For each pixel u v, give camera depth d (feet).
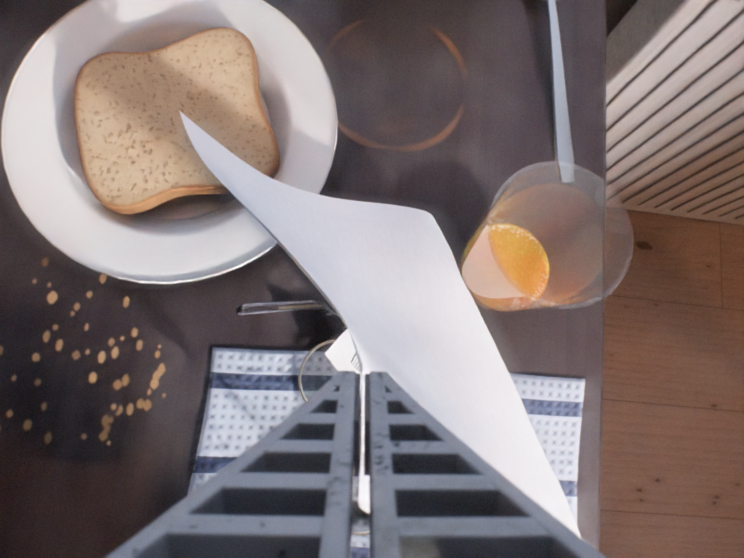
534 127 1.274
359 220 1.021
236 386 1.095
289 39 1.189
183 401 1.085
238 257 1.086
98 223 1.078
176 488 1.052
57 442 1.047
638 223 3.942
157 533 0.214
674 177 2.853
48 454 1.042
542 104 1.287
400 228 1.045
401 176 1.219
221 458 1.066
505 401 0.946
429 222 1.091
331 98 1.169
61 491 1.031
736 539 3.570
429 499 0.253
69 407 1.062
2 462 1.031
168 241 1.085
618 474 3.581
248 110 1.119
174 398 1.084
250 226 1.104
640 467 3.604
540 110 1.284
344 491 0.247
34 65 1.123
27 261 1.107
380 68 1.265
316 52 1.181
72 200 1.082
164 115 1.102
